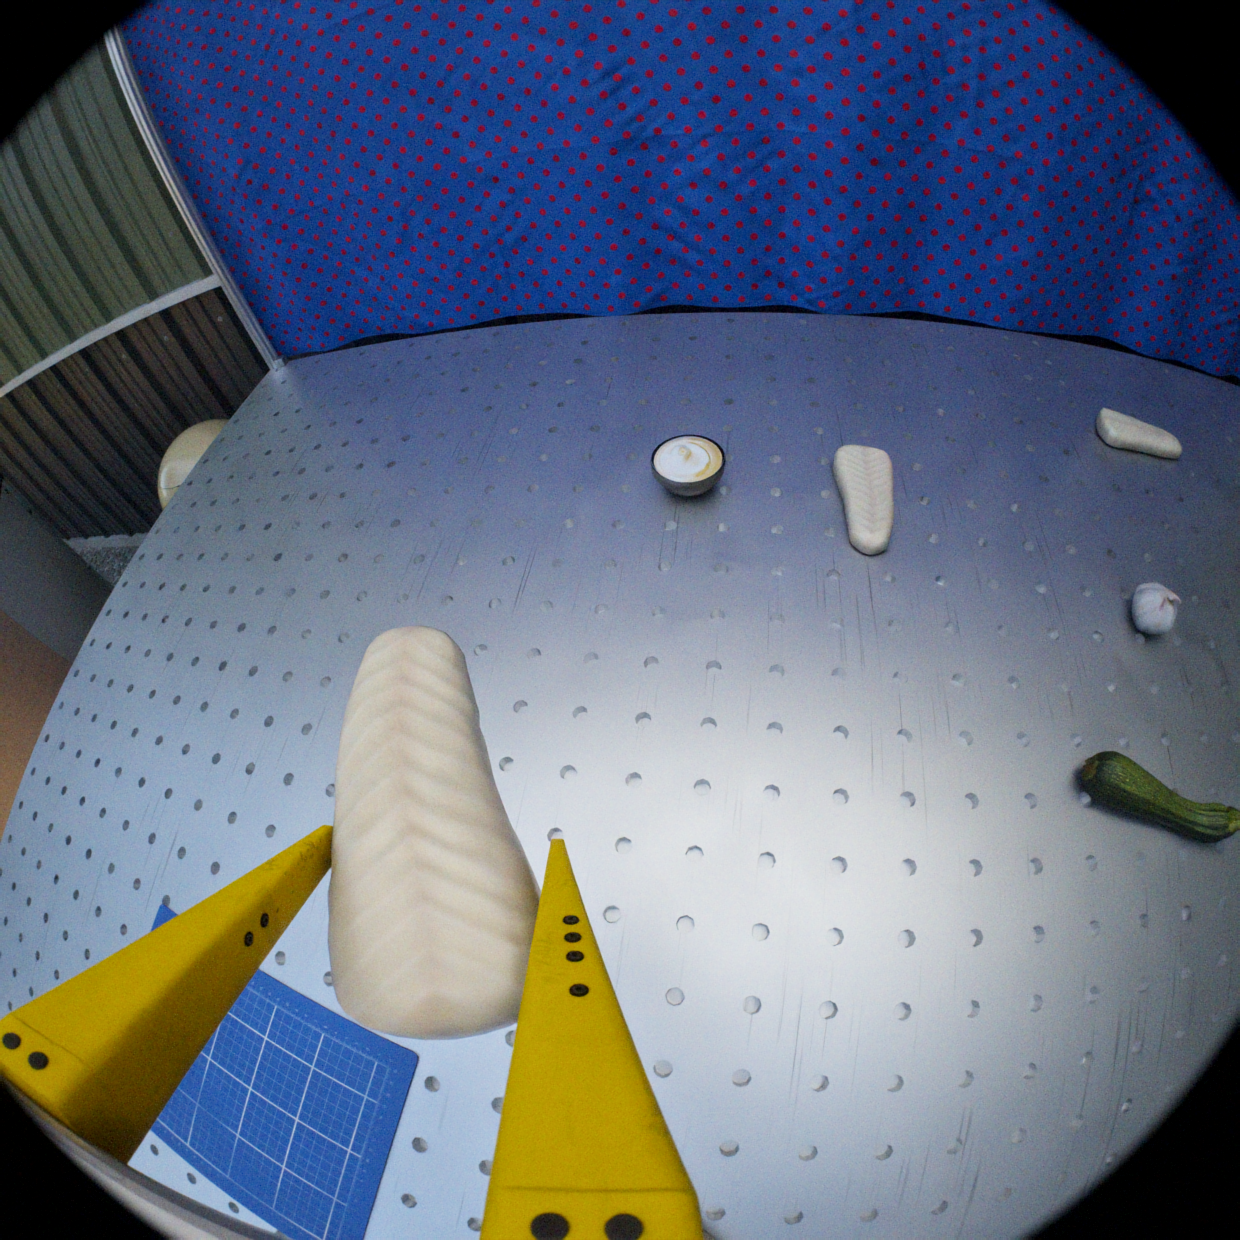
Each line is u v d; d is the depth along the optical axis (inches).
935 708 16.05
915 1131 9.69
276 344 37.02
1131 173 16.17
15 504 36.00
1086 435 21.11
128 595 26.12
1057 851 12.81
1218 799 11.74
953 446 21.88
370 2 17.14
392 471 26.82
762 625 18.77
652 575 20.65
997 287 24.77
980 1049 10.49
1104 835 12.60
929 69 16.64
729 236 26.86
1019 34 12.78
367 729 6.53
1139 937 10.61
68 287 39.83
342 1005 4.64
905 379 24.78
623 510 22.66
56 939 15.45
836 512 20.88
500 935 5.08
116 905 16.25
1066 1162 7.44
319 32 18.20
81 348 46.23
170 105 20.60
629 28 18.38
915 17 14.49
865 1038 11.48
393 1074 12.53
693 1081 11.71
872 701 16.60
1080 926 11.45
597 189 25.39
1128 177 16.45
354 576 23.27
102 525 81.23
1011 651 16.49
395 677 7.02
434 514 24.47
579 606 20.43
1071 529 18.55
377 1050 12.96
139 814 18.41
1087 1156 7.23
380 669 7.10
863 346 26.71
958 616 17.58
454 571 22.39
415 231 28.96
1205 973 8.94
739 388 25.96
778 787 15.74
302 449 29.83
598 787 16.68
